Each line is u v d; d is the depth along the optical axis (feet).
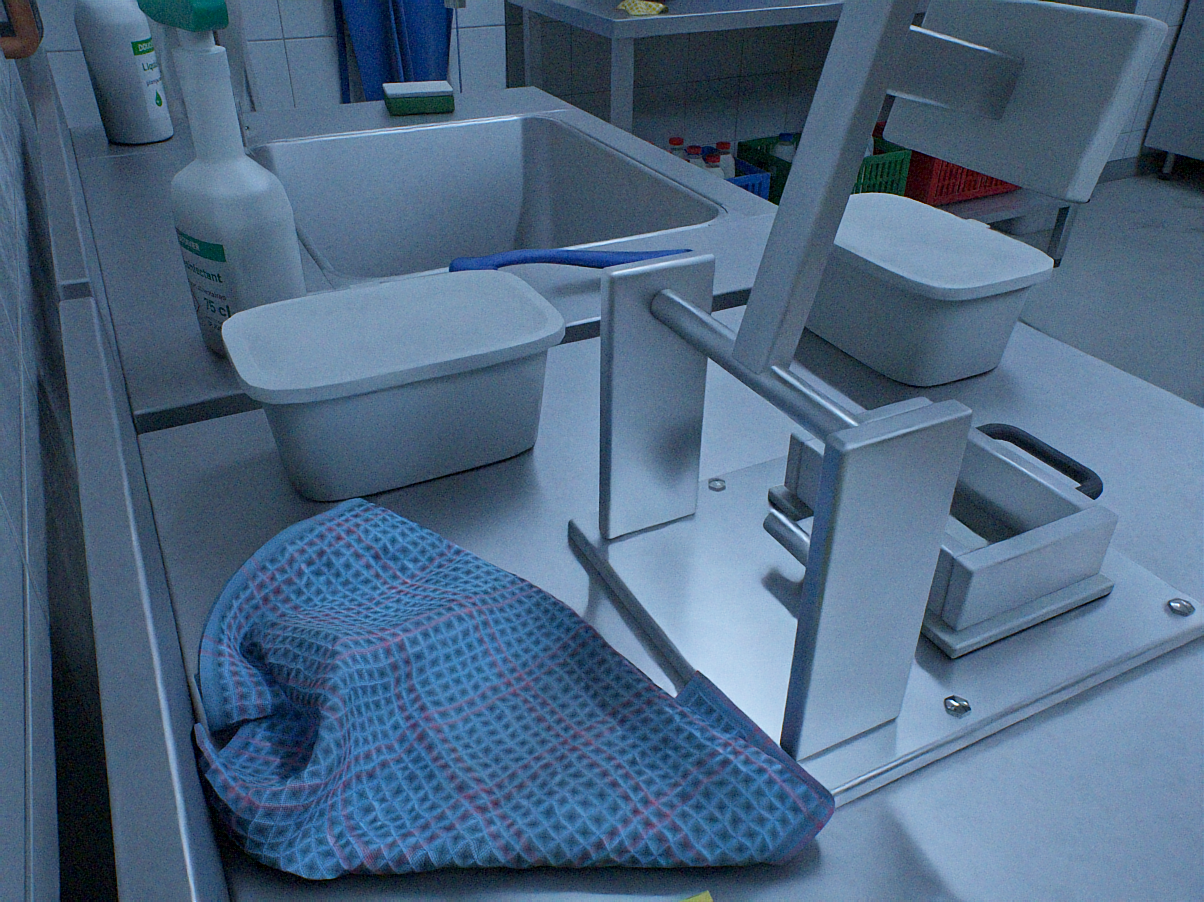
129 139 4.062
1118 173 13.720
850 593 1.201
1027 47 1.270
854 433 1.089
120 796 0.945
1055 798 1.347
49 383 2.073
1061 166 1.229
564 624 1.580
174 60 2.143
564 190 4.631
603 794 1.270
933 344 2.272
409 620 1.503
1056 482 1.656
